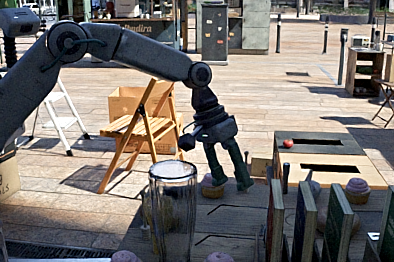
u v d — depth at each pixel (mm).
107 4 7430
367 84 5799
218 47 7863
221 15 7667
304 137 2578
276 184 683
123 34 682
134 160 2998
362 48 5395
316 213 596
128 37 687
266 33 9261
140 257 761
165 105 3200
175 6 7313
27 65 631
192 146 723
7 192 2591
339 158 2231
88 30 653
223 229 859
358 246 788
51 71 648
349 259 646
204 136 782
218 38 7809
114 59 689
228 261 665
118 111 3226
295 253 689
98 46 667
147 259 755
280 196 641
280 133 2656
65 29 629
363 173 2033
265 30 9243
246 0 9082
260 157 2908
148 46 704
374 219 887
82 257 2000
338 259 610
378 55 5423
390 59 3977
